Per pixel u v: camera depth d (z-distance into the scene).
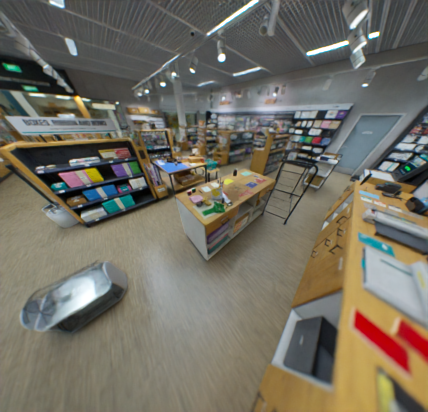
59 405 0.793
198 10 2.225
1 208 2.374
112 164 1.934
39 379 0.867
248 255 1.721
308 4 2.018
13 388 0.836
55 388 0.841
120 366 0.924
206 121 8.659
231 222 1.623
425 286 0.630
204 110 8.447
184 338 1.052
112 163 2.066
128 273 1.471
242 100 6.550
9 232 1.910
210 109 8.430
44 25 2.760
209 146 5.951
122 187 2.117
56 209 1.895
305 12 2.163
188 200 1.365
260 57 3.732
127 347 1.001
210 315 1.181
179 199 1.375
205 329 1.101
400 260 0.839
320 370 0.879
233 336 1.071
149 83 3.778
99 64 4.756
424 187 1.569
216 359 0.966
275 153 4.134
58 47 3.649
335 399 0.408
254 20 2.385
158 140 4.076
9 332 1.047
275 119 5.647
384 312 0.601
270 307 1.247
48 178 1.638
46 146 1.530
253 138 5.449
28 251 1.660
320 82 4.192
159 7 2.163
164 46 3.349
